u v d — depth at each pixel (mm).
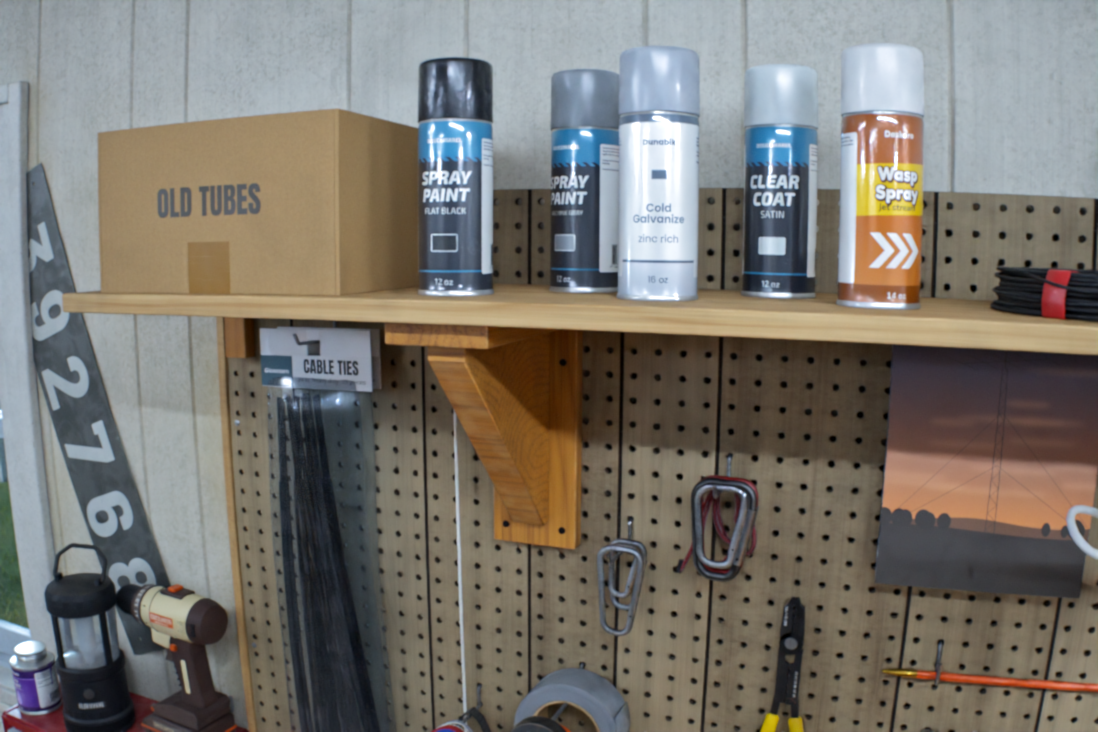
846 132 664
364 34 1015
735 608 930
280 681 1159
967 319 581
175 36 1111
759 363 887
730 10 872
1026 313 625
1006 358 770
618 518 962
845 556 882
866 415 858
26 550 1334
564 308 674
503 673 1037
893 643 876
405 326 745
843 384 862
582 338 945
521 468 883
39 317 1260
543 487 944
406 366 1024
